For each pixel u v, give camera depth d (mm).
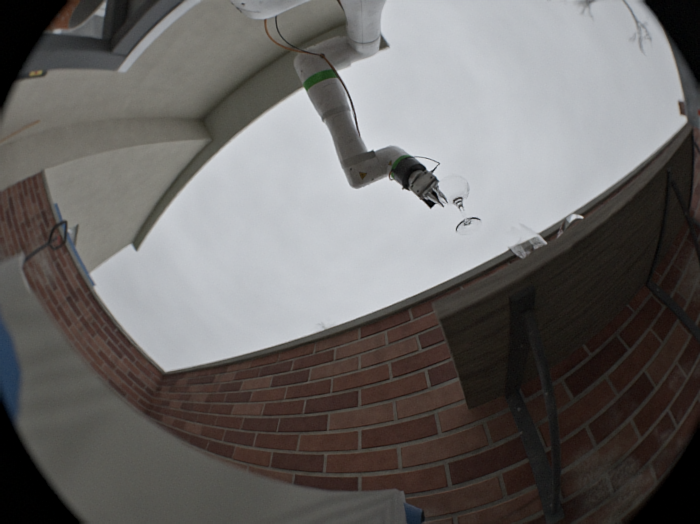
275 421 630
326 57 481
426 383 541
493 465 256
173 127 2541
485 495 202
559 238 219
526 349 274
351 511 118
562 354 322
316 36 2746
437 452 353
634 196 146
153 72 1261
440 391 497
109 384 785
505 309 239
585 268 211
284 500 86
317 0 1683
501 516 137
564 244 206
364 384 639
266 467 459
